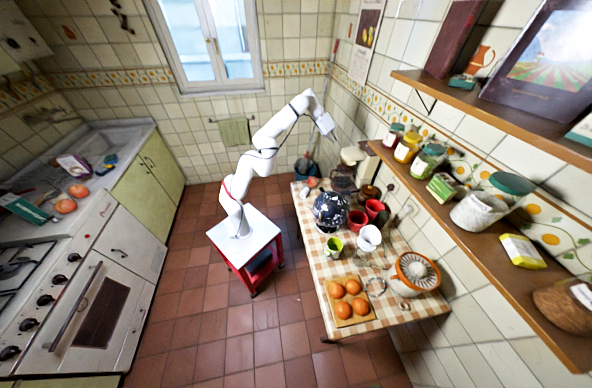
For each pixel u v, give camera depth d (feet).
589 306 1.096
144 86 5.286
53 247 2.979
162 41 4.776
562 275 1.501
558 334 1.234
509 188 1.423
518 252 1.549
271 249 5.177
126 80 5.109
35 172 4.093
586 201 1.388
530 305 1.353
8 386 2.232
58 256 2.889
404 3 2.732
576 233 1.456
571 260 1.500
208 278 5.324
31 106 4.359
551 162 1.534
